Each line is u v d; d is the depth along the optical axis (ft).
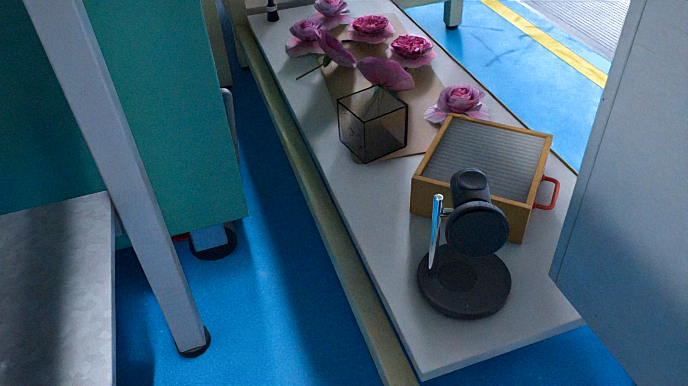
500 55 4.444
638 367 1.267
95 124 1.618
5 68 1.810
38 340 1.437
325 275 2.758
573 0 5.185
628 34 1.051
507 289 2.009
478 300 1.978
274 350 2.441
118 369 2.403
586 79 4.096
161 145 2.177
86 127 1.615
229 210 2.498
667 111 1.007
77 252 1.676
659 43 0.987
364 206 2.456
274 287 2.714
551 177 2.410
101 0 1.778
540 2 5.181
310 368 2.364
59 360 1.388
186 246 2.958
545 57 4.384
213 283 2.752
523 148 2.418
